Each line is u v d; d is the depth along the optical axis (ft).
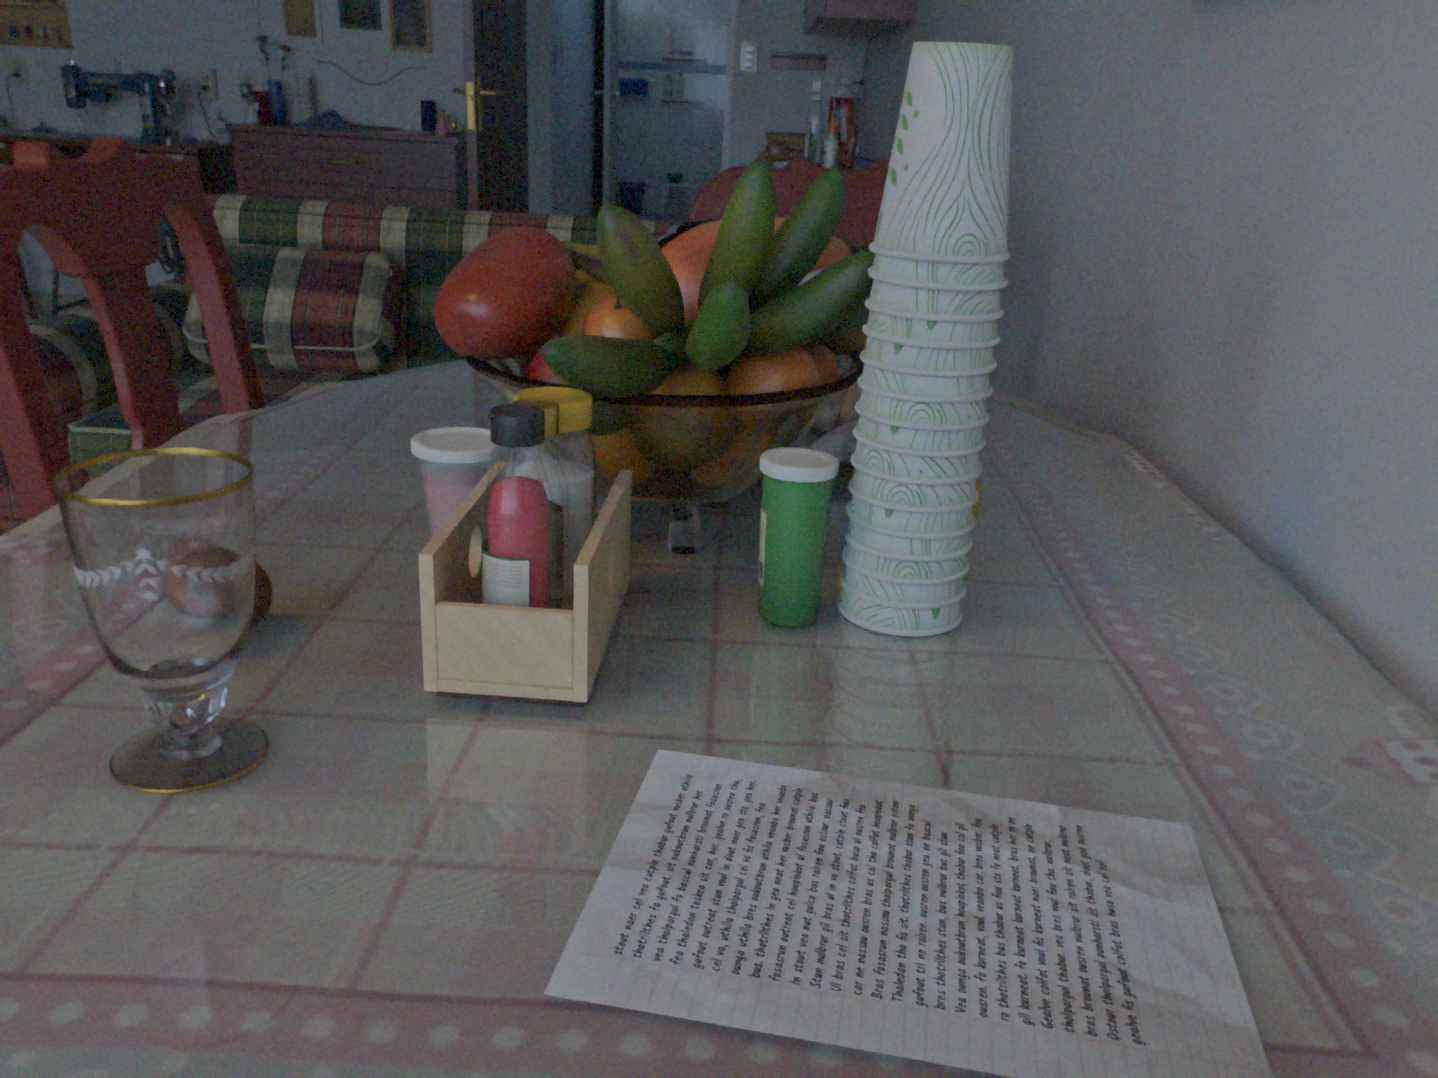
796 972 1.489
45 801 1.790
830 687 2.248
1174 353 3.979
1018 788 1.948
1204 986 1.505
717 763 1.940
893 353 2.268
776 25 16.024
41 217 3.172
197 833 1.731
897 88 12.257
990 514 3.245
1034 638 2.500
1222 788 1.981
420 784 1.874
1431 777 2.027
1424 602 2.488
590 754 1.981
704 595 2.629
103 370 7.942
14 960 1.477
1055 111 5.749
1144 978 1.513
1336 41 3.014
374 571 2.667
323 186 15.621
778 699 2.193
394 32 16.152
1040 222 5.907
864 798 1.864
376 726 2.034
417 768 1.917
